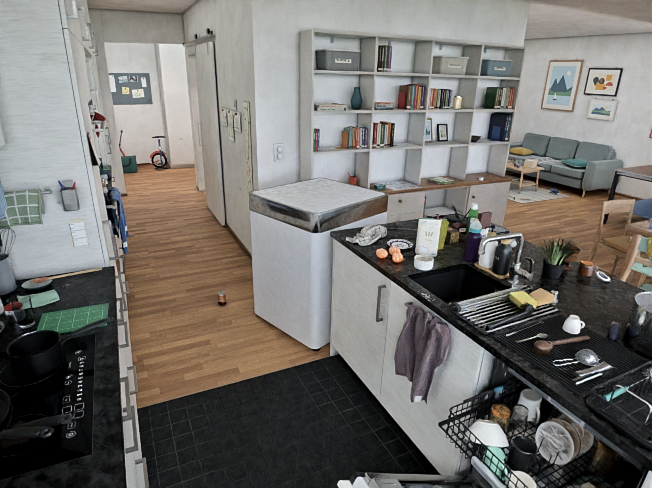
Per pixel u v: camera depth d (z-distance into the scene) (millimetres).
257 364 2779
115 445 1047
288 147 3785
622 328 1595
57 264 1923
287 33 3430
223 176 5052
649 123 6606
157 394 2491
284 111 3652
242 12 3479
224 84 4369
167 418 2318
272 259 2955
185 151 8387
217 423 2295
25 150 1714
